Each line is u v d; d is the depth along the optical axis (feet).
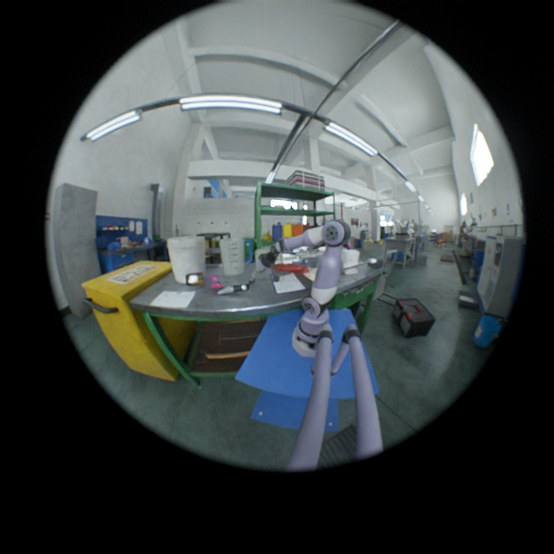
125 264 2.677
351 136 3.967
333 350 0.893
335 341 1.023
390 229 32.751
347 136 4.129
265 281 2.085
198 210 13.085
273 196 4.652
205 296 1.364
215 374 1.140
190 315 0.991
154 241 6.296
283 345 1.036
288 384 0.537
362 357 0.238
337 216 20.772
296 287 1.838
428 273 5.177
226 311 1.160
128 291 0.725
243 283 1.947
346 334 0.411
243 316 1.342
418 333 1.599
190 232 12.805
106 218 2.143
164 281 1.454
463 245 4.899
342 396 0.343
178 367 0.820
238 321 3.223
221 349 1.856
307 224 4.297
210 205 13.639
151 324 0.781
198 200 12.998
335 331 1.193
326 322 0.940
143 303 0.740
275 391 0.463
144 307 0.727
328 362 0.255
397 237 8.182
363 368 0.188
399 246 7.951
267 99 2.412
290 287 1.842
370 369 0.521
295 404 0.870
